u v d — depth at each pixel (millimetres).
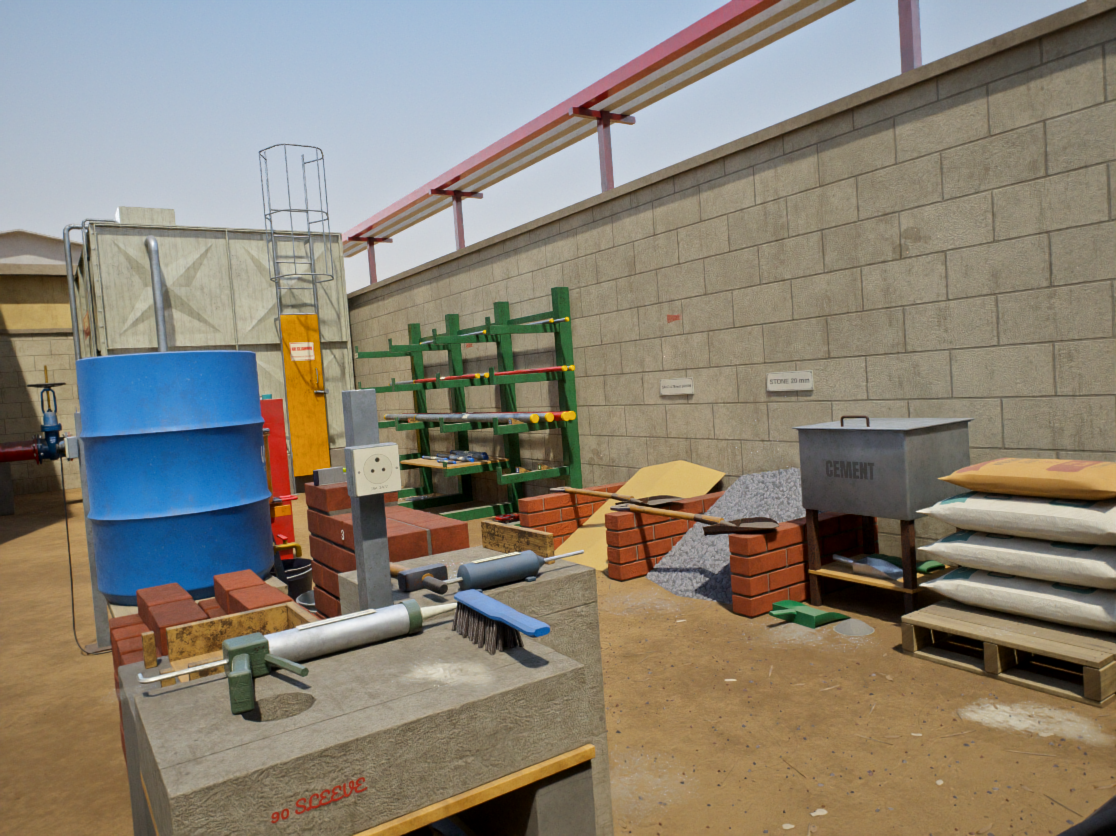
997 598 2639
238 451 2568
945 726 2195
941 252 3363
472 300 6917
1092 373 2924
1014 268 3122
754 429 4326
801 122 3863
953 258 3322
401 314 8250
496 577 1620
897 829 1734
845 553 3575
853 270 3726
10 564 5654
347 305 9113
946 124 3298
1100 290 2879
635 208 4996
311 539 2551
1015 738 2100
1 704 2886
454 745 1044
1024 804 1794
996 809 1782
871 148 3594
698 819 1827
